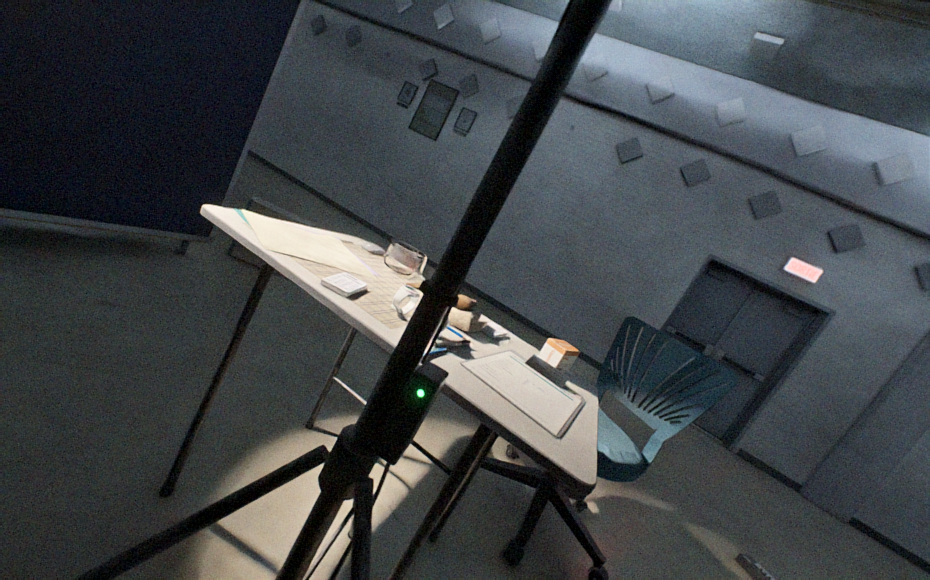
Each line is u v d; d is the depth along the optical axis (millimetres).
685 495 2615
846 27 3283
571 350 1005
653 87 4781
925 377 3924
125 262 1797
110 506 854
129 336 1367
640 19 4442
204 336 1582
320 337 2079
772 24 3621
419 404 408
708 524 2367
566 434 656
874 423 4069
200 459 1067
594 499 1951
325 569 962
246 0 1708
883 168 3989
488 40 5614
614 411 3680
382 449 423
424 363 435
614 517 1887
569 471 539
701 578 1775
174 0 1505
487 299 5806
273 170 7330
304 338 1982
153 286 1730
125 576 757
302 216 4760
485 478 1650
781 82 4245
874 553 3660
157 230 1894
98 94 1462
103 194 1636
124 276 1689
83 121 1465
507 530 1422
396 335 684
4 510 757
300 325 2091
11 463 835
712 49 4308
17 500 782
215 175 1996
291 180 7231
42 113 1365
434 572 1108
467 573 1161
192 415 1190
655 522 2050
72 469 884
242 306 1965
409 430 414
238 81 1854
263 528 979
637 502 2160
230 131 1944
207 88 1759
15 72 1266
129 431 1038
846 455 4152
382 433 421
